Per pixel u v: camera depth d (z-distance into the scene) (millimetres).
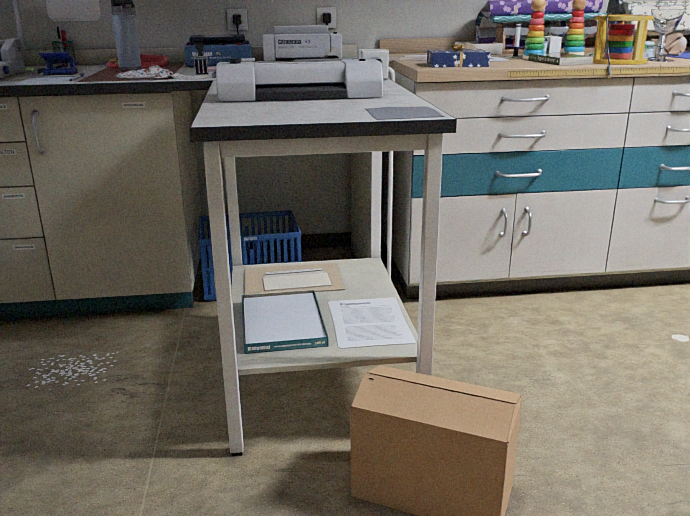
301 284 2178
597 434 1827
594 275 2722
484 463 1424
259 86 1777
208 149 1446
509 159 2412
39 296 2444
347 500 1598
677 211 2577
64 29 2723
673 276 2771
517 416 1500
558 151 2424
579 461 1723
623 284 2755
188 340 2353
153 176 2333
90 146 2268
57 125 2230
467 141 2367
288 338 1809
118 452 1776
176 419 1912
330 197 3130
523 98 2293
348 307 2030
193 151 2844
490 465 1420
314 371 2149
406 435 1479
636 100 2389
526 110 2352
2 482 1670
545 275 2609
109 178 2316
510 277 2593
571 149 2442
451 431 1428
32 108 2200
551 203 2498
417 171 2385
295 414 1929
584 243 2578
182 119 2505
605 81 2349
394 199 2743
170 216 2394
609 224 2561
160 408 1964
